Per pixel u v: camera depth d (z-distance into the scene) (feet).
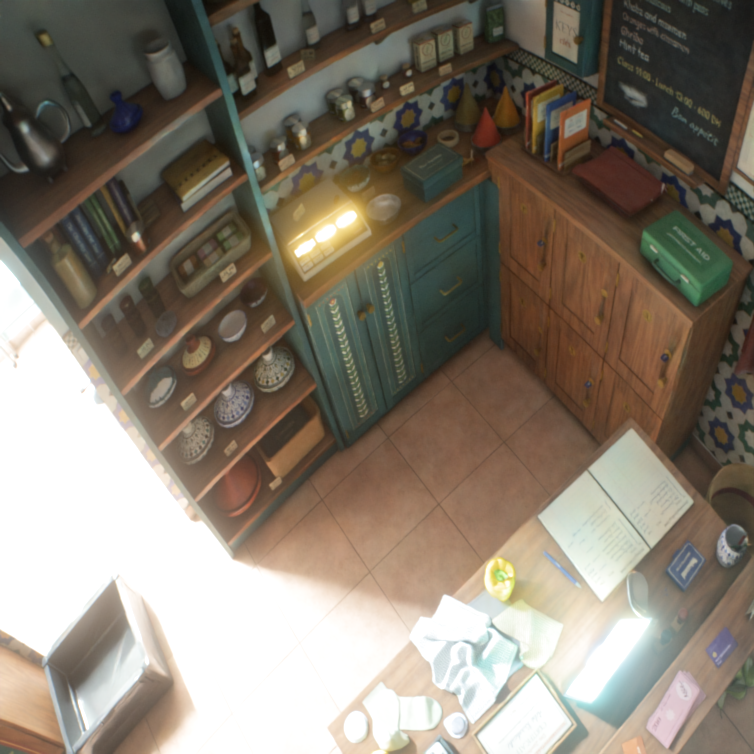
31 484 9.228
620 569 5.511
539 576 5.555
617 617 5.408
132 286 5.482
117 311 5.509
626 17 4.941
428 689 5.242
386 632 8.057
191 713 7.730
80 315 4.358
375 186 6.870
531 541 5.670
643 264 5.856
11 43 3.462
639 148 5.893
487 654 5.226
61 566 8.581
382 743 5.034
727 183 5.417
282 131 5.747
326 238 6.276
